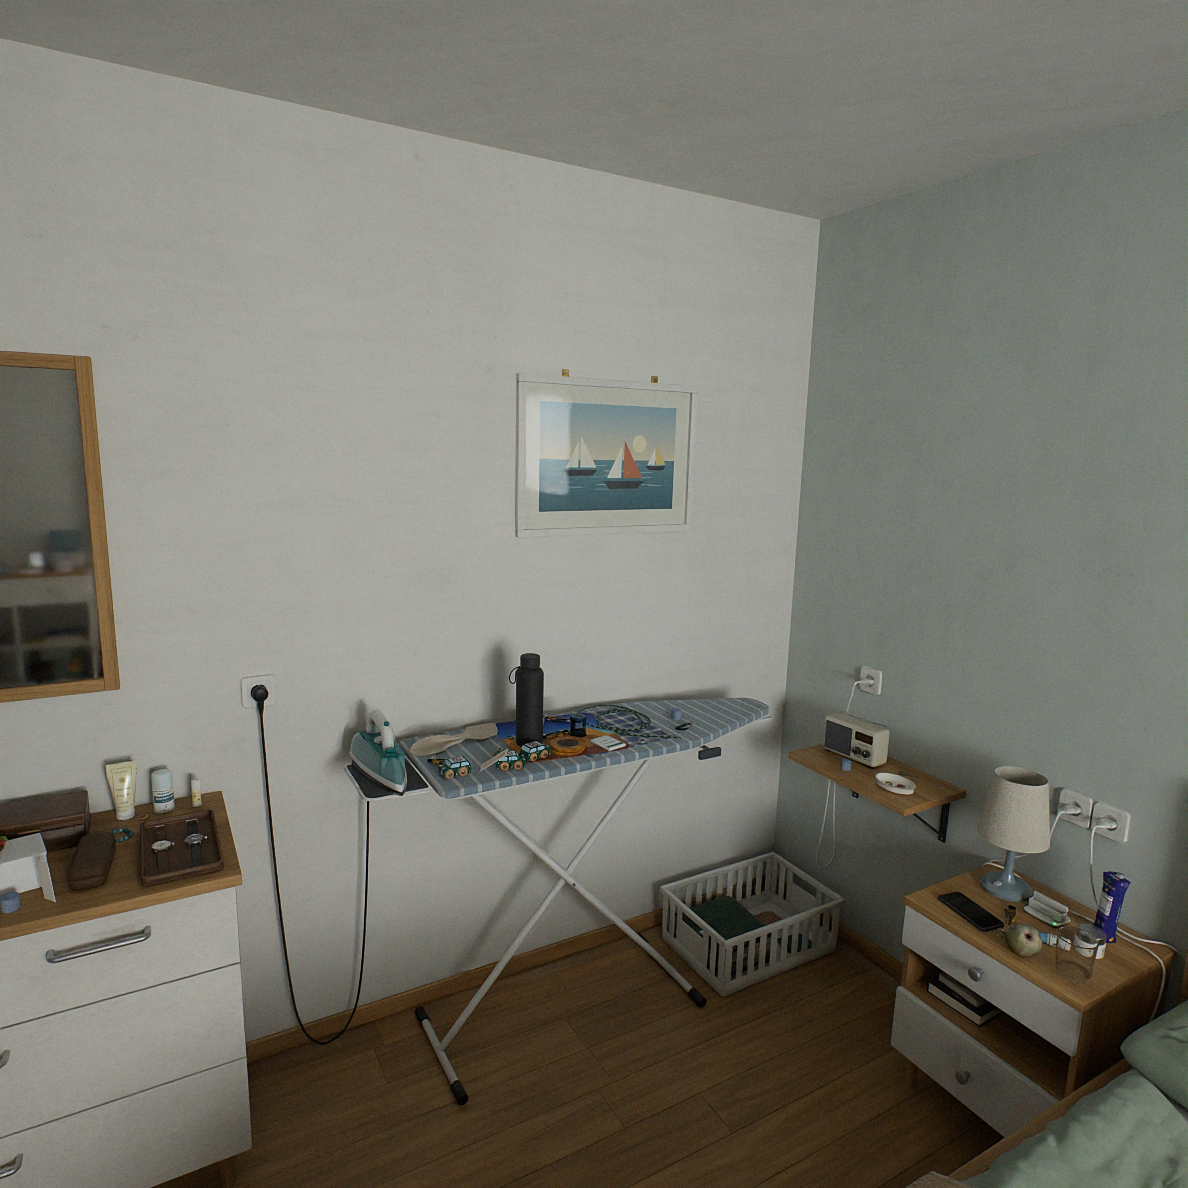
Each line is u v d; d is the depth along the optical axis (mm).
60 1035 1533
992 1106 1873
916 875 2504
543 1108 2047
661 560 2578
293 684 2062
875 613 2573
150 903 1558
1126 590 1908
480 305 2134
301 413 1958
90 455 1738
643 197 2319
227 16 1458
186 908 1609
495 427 2215
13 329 1651
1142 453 1857
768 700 2930
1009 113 1783
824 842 2844
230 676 1982
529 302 2201
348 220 1934
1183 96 1676
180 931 1611
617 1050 2248
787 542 2839
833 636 2738
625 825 2696
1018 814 1993
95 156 1669
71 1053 1549
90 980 1543
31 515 1712
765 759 2976
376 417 2049
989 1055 1871
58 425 1708
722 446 2620
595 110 1827
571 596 2433
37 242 1646
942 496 2328
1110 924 1869
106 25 1502
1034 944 1792
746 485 2700
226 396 1869
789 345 2687
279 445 1945
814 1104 2082
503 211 2120
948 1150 1956
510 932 2537
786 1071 2189
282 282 1886
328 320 1951
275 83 1732
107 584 1796
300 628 2047
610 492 2427
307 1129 1966
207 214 1787
